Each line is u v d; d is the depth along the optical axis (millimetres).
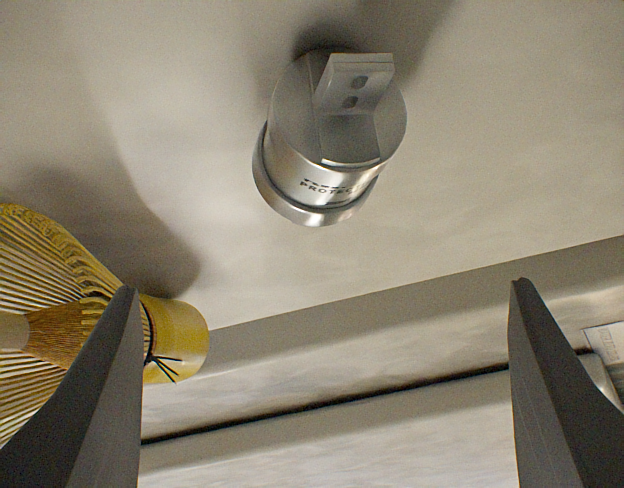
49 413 149
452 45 237
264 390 516
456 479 748
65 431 146
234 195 297
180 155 269
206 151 269
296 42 227
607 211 349
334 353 469
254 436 561
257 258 346
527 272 440
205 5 210
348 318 459
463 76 251
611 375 589
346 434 547
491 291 443
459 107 266
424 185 308
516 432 174
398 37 231
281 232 327
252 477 624
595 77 261
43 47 217
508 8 226
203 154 271
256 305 391
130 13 210
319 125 221
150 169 275
